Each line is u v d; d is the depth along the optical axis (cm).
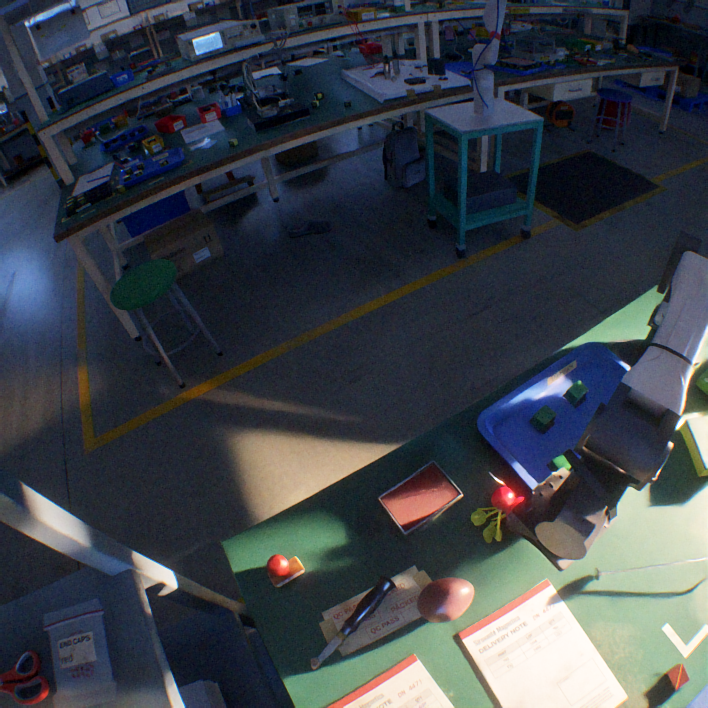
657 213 234.3
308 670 50.0
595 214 237.0
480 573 56.0
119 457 166.3
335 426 164.7
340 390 175.5
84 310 239.3
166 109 245.7
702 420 61.7
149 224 288.2
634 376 35.5
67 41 174.4
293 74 259.2
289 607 56.0
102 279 179.8
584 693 42.6
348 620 52.5
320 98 206.8
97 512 150.1
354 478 68.4
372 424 163.3
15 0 100.5
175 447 166.7
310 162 325.9
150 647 42.9
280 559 54.5
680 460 61.2
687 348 34.5
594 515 34.3
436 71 207.3
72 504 153.2
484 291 203.0
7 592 128.1
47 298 257.3
